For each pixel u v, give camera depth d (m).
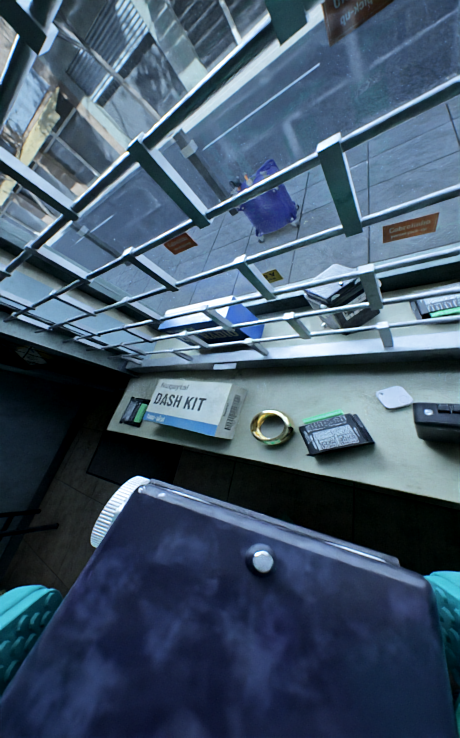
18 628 0.051
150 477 1.283
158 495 0.063
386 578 0.051
